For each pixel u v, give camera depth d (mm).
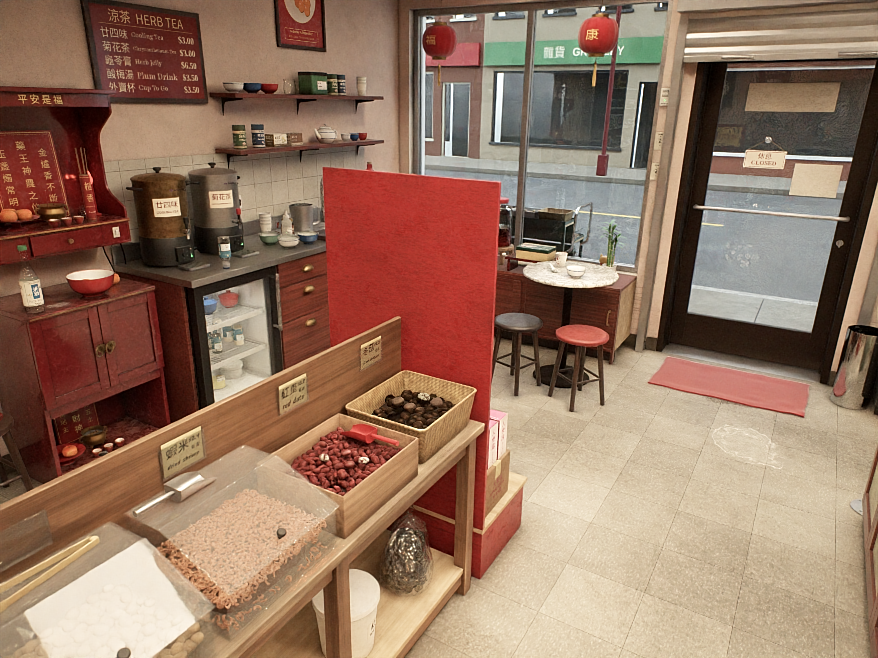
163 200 3243
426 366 2319
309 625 2123
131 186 3415
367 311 2388
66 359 2897
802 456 3423
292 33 4189
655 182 4485
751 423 3760
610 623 2310
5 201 2873
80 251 3253
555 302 4671
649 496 3048
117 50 3207
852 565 2633
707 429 3681
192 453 1560
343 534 1630
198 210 3564
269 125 4168
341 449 1887
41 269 3108
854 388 3912
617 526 2830
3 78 2831
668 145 4295
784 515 2934
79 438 3249
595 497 3031
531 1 4582
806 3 3635
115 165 3319
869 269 4000
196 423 1557
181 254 3355
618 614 2351
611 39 4129
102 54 3148
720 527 2840
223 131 3866
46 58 2962
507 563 2592
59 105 2796
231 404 1644
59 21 2983
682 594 2453
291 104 4301
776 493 3096
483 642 2219
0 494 2997
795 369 4516
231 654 1308
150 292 3189
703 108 4354
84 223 2990
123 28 3214
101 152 3117
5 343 2868
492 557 2580
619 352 4778
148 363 3263
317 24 4366
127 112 3332
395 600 2231
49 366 2838
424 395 2140
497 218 2010
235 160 3972
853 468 3324
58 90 2759
